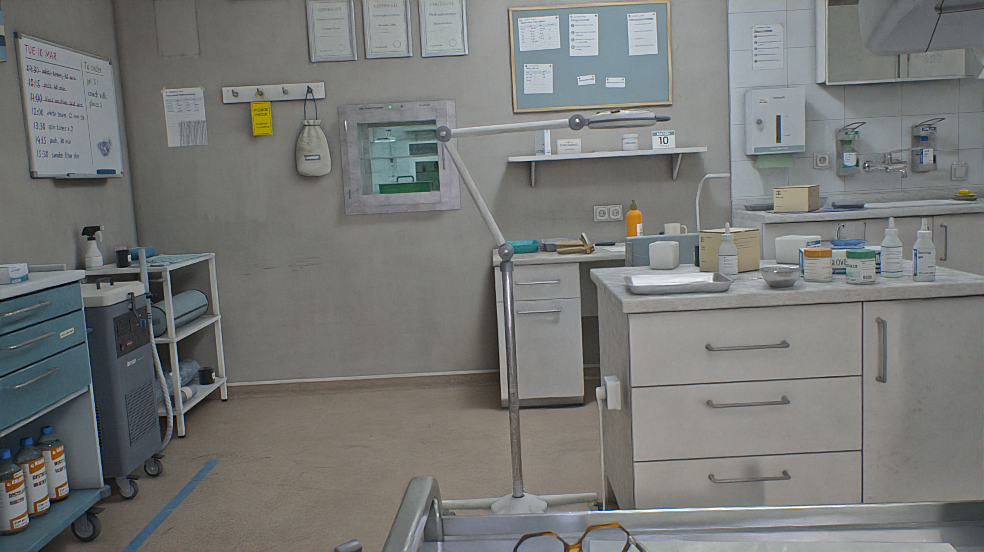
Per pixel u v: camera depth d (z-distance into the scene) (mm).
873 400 2233
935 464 2255
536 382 3985
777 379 2237
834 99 4366
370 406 4234
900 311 2204
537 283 3886
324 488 3136
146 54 4336
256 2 4306
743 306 2177
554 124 2472
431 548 921
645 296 2203
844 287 2178
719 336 2210
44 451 2674
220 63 4342
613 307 2477
